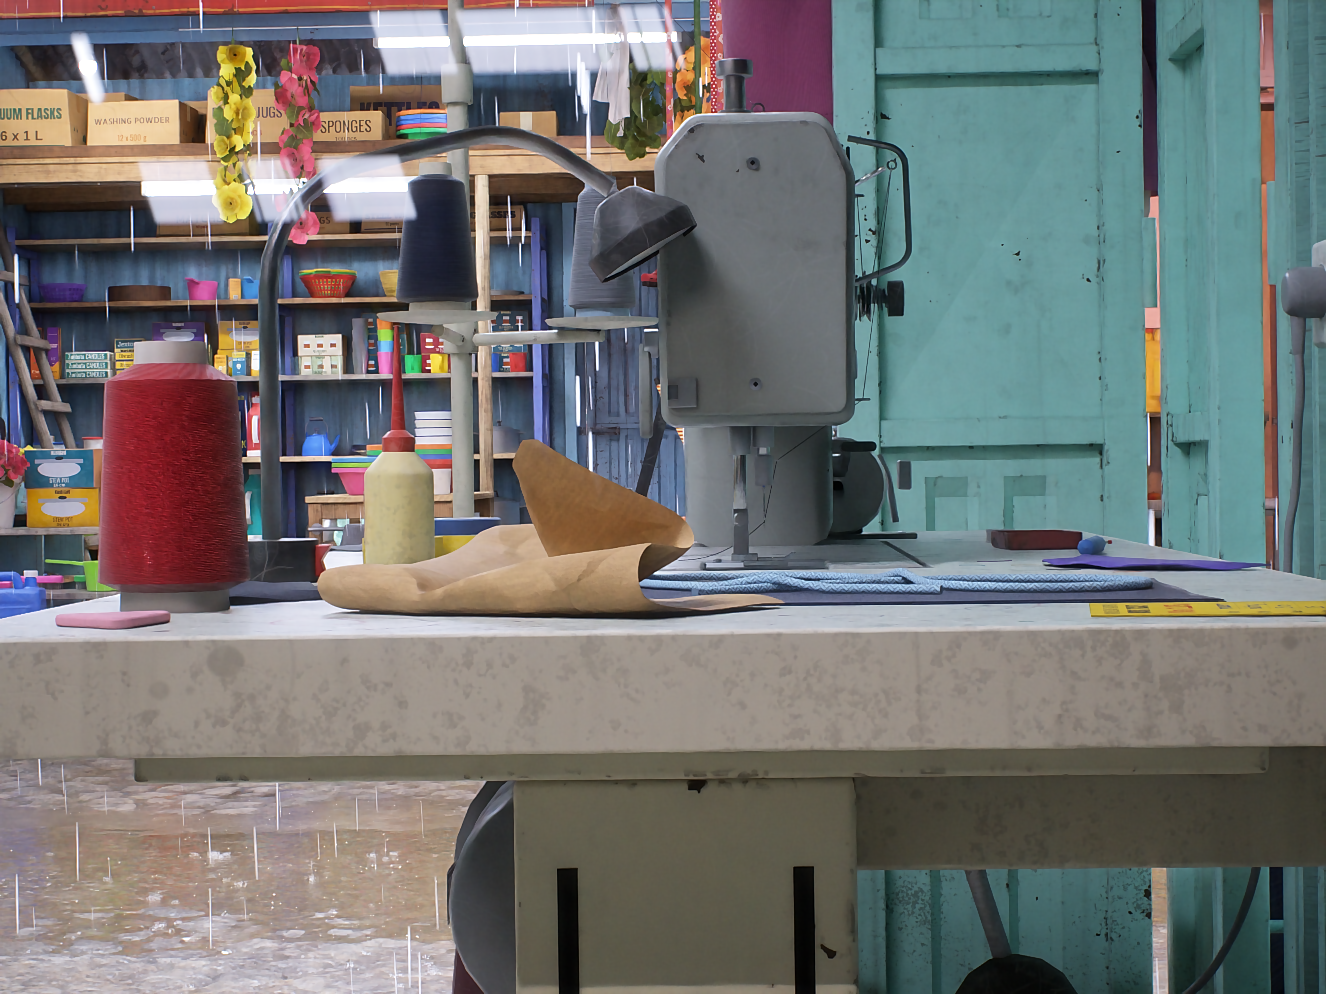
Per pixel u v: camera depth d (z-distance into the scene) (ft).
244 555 3.415
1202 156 7.593
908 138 8.030
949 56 7.956
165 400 3.342
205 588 3.370
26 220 38.171
